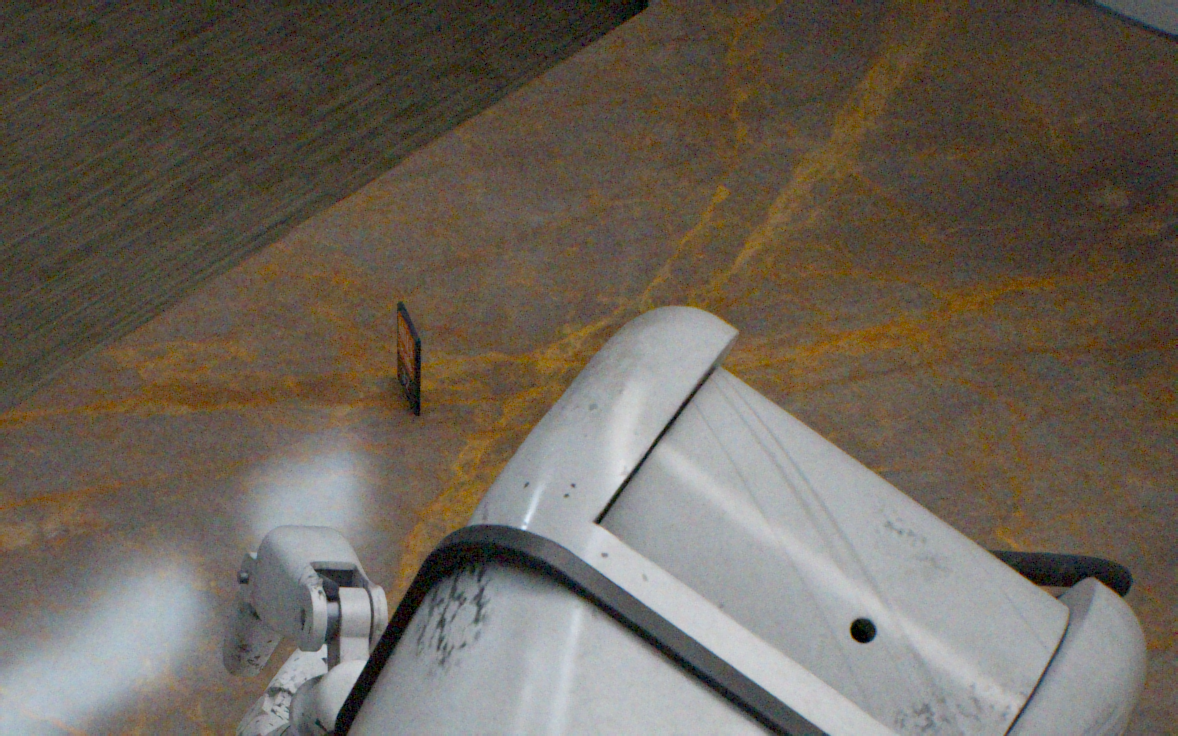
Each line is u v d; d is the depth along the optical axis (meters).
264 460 0.951
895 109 1.107
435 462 0.951
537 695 0.391
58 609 0.898
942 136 1.093
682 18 1.156
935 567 0.424
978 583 0.426
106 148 2.357
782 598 0.415
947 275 1.027
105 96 2.415
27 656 0.882
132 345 0.997
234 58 2.459
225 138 2.368
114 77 2.437
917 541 0.427
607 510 0.427
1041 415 0.969
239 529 0.926
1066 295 1.019
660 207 1.059
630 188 1.068
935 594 0.421
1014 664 0.418
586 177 1.073
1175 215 1.055
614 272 1.029
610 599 0.396
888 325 1.006
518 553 0.398
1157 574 0.910
